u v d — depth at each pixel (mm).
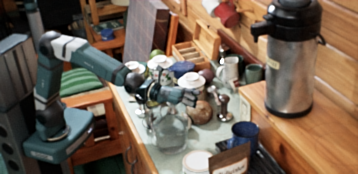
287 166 1295
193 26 2424
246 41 1839
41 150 1814
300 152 1185
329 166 1113
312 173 1168
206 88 1774
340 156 1142
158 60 1810
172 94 1422
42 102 1744
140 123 1603
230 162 1109
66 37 1585
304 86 1249
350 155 1142
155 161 1414
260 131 1415
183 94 1411
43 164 2008
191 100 1427
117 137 2542
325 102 1359
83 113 2004
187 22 2505
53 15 4424
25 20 5204
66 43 1538
